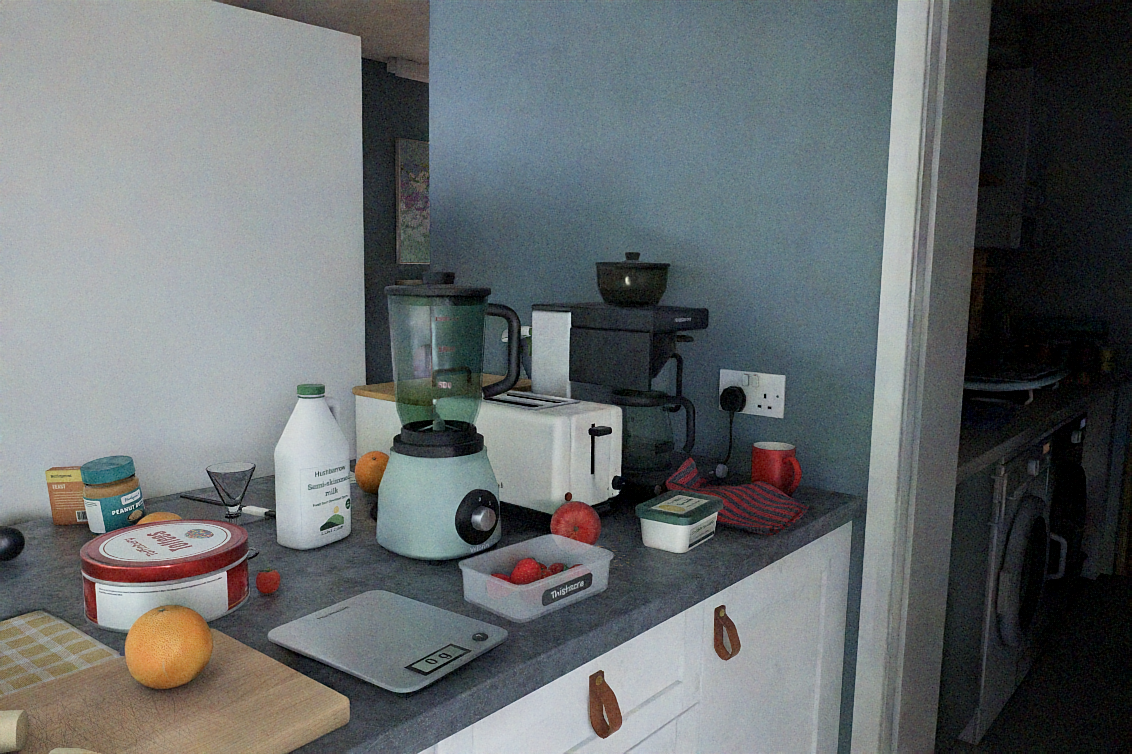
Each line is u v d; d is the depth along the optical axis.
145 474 1.596
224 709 0.768
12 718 0.690
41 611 0.999
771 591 1.389
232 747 0.708
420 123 5.733
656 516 1.274
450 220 2.279
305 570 1.180
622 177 1.906
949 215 1.625
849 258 1.591
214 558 1.004
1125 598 3.573
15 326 1.413
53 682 0.810
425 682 0.834
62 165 1.441
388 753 0.780
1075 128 4.122
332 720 0.773
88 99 1.461
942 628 1.862
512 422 1.384
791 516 1.428
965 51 1.606
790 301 1.674
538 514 1.369
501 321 2.190
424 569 1.192
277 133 1.724
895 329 1.535
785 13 1.627
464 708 0.850
